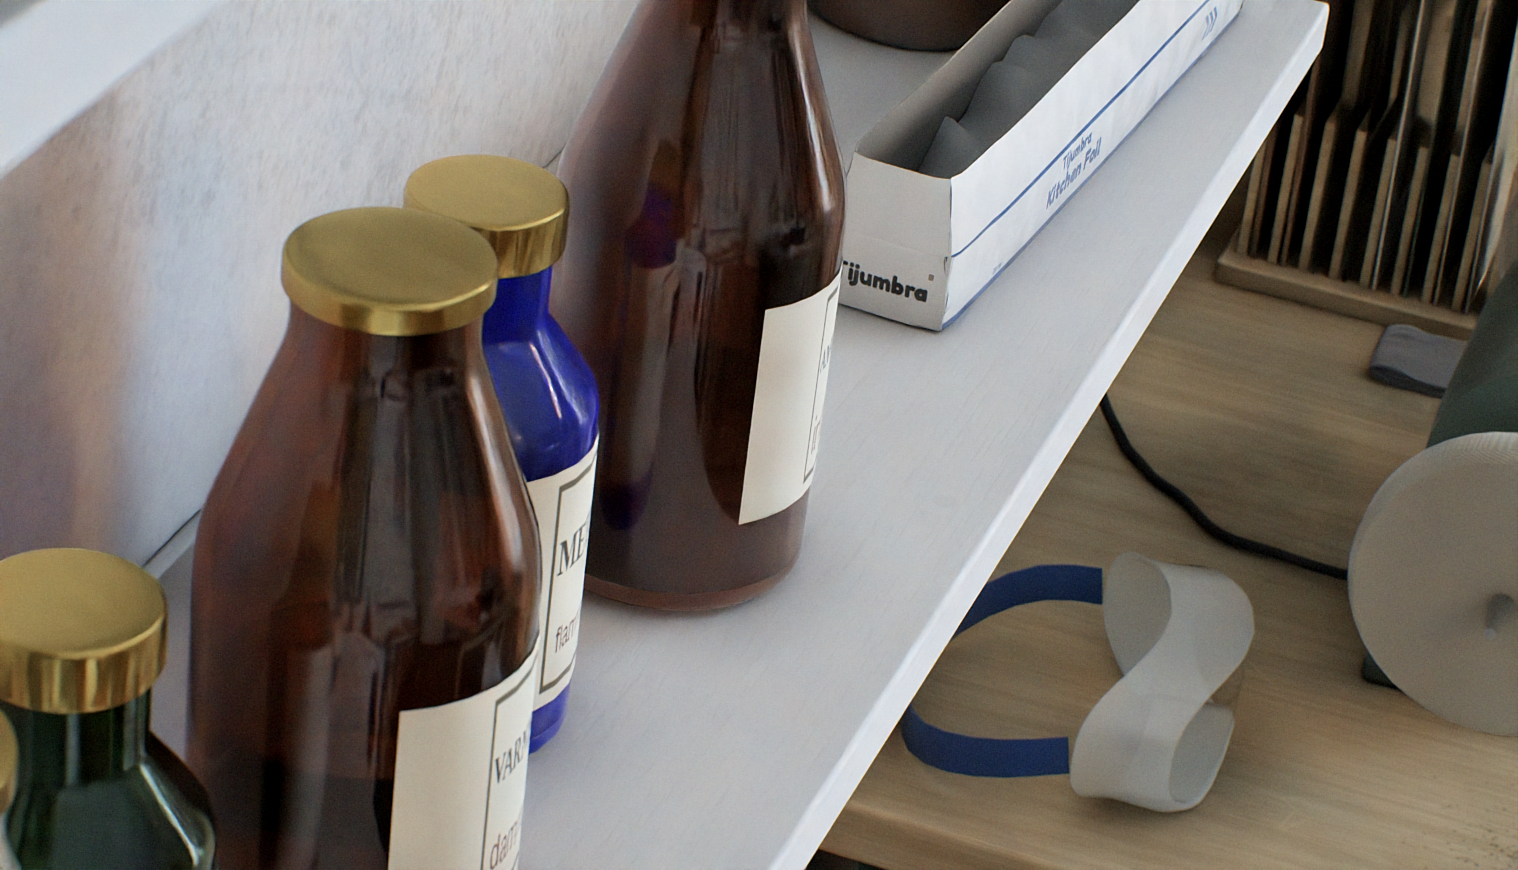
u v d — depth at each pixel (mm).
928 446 1191
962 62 1331
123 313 1033
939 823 1865
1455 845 1894
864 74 1414
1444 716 1865
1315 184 2342
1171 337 2309
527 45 1277
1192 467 2181
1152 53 1390
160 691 1037
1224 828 1887
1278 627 2048
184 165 1045
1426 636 1849
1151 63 1390
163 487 1089
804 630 1096
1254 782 1923
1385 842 1891
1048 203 1317
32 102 491
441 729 879
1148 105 1403
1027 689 1972
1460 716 1862
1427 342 2329
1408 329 2334
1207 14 1446
